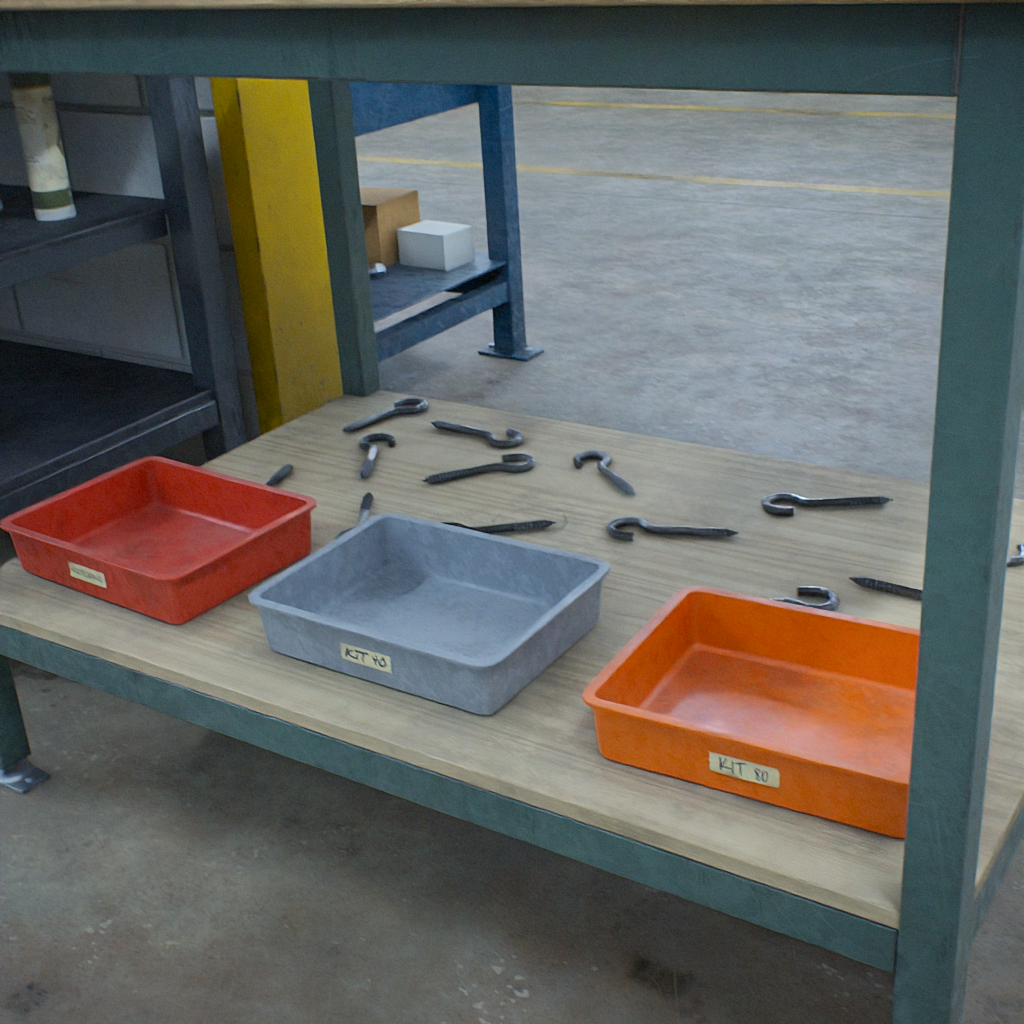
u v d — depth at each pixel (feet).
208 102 6.745
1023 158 2.381
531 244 12.181
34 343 8.202
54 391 7.179
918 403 8.150
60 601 4.801
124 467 5.358
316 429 6.165
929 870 3.043
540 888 4.475
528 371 9.099
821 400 8.292
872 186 13.436
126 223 6.577
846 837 3.397
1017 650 4.130
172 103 6.473
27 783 5.157
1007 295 2.483
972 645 2.781
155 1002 4.119
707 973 4.088
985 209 2.448
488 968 4.162
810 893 3.268
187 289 6.886
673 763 3.625
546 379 8.935
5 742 5.112
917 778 2.970
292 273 7.142
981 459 2.625
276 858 4.695
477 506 5.309
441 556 4.726
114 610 4.716
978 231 2.469
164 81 6.445
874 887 3.228
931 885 3.055
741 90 2.625
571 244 12.094
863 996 3.969
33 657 4.746
